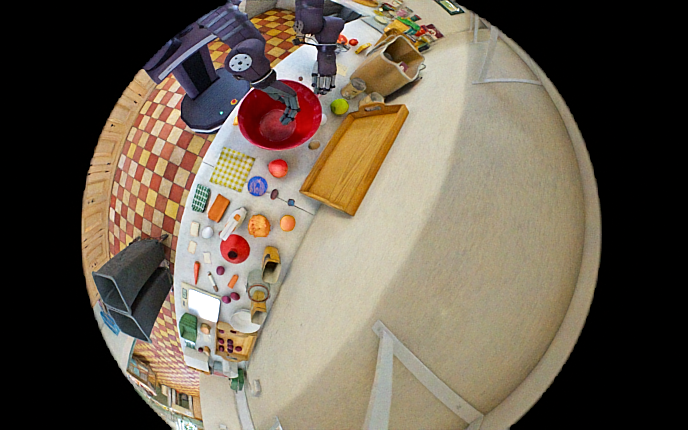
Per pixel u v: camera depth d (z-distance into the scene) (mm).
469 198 204
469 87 221
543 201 88
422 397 122
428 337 176
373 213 394
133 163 433
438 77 348
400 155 390
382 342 200
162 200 781
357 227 424
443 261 211
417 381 146
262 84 212
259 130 481
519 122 111
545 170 79
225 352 663
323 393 252
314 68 300
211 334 612
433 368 142
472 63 192
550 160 65
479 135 200
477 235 178
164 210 816
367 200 435
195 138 791
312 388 284
